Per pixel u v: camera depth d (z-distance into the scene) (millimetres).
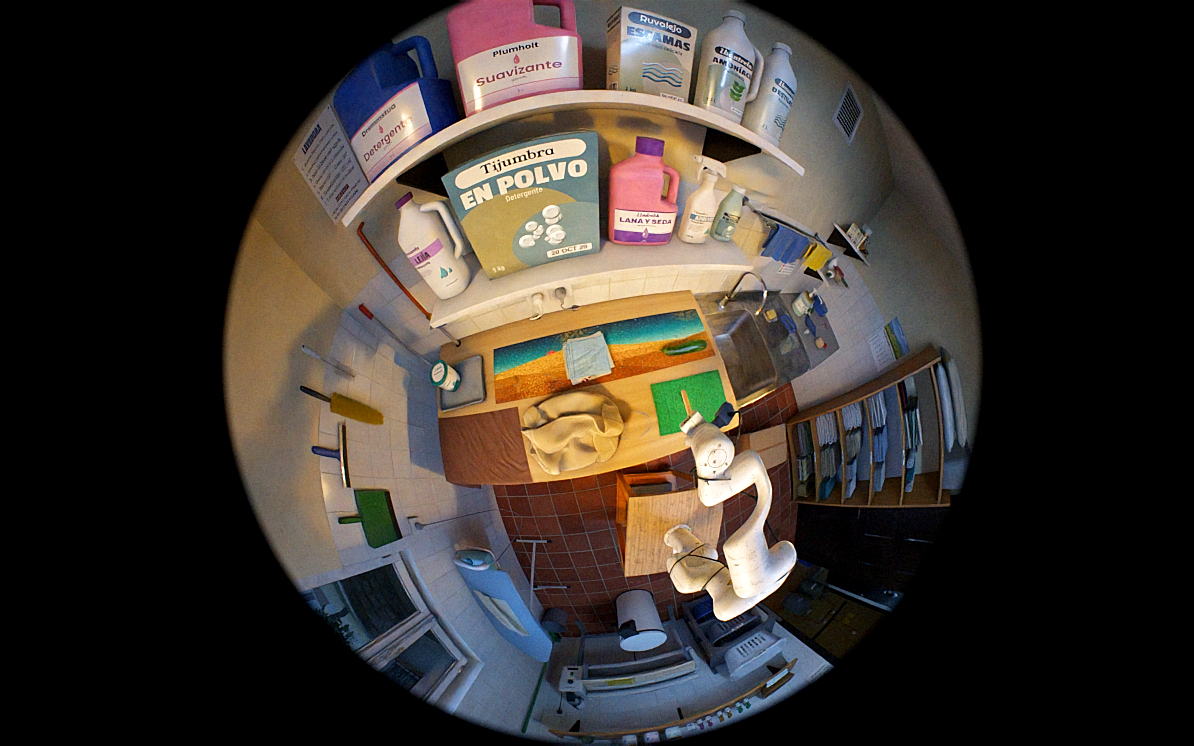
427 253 273
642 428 720
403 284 445
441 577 329
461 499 946
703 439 333
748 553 163
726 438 303
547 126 218
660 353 824
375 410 458
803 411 1500
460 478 618
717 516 657
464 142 173
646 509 702
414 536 377
